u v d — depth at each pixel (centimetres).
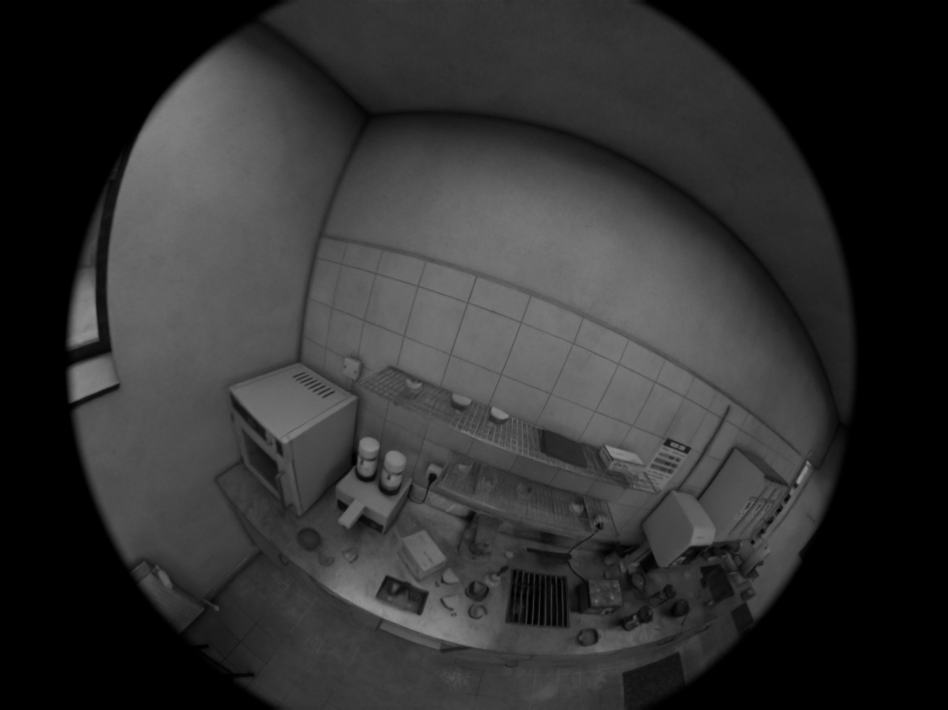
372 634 69.6
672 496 72.6
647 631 34.8
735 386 59.6
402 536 83.5
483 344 83.4
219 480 59.2
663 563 52.7
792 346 40.0
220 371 60.0
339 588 50.0
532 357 80.4
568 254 70.6
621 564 81.1
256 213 52.8
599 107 37.5
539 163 64.4
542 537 96.2
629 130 40.3
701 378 64.4
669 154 38.8
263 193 51.0
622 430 77.7
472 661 64.2
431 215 77.8
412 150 72.4
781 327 42.9
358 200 82.2
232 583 50.6
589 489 86.2
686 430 70.0
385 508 78.2
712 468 68.0
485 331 82.2
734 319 55.1
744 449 60.1
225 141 25.1
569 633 45.3
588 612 53.4
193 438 48.0
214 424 59.2
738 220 37.9
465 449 94.6
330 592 58.3
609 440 79.8
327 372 103.4
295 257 81.2
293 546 56.5
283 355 94.8
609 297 70.3
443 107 61.8
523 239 73.0
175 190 19.1
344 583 52.8
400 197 78.4
